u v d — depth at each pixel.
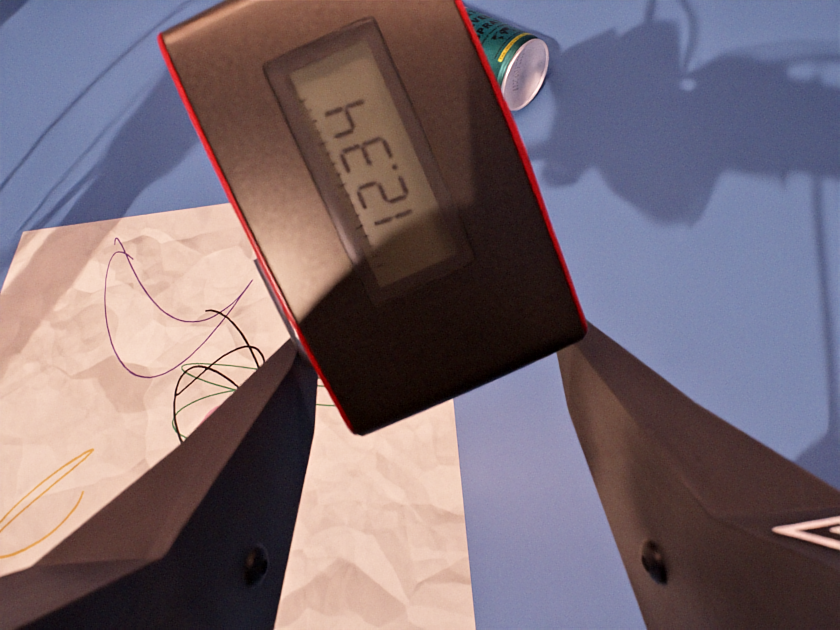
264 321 0.431
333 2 0.076
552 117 0.501
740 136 0.464
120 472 0.385
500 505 0.344
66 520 0.372
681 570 0.072
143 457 0.388
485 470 0.355
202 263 0.467
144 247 0.484
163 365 0.423
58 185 0.537
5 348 0.449
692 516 0.066
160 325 0.441
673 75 0.508
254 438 0.088
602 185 0.456
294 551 0.345
